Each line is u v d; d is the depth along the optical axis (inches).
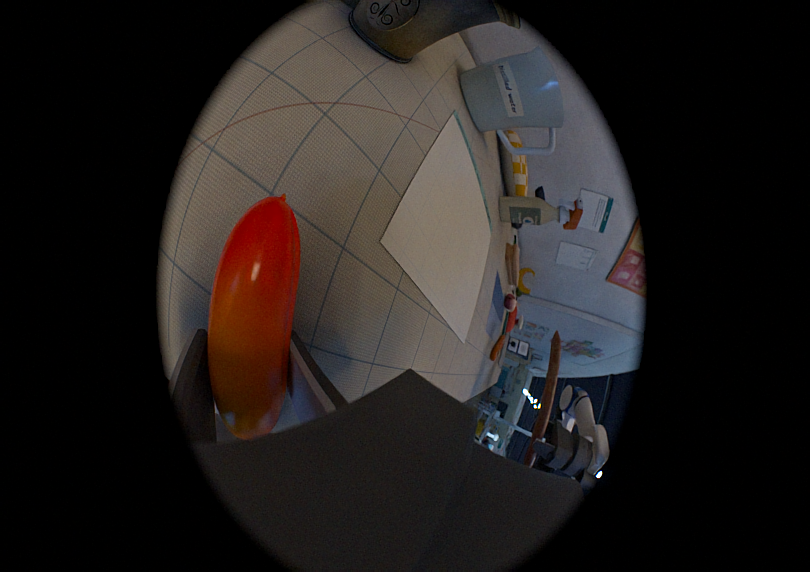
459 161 6.30
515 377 323.75
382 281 4.29
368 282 3.98
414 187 4.52
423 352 6.24
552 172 13.50
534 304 47.45
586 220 12.60
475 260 8.85
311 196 2.62
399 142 3.87
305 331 2.96
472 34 4.95
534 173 16.44
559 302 37.64
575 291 27.36
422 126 4.37
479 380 16.57
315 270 2.98
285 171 2.10
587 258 17.09
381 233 4.02
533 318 57.65
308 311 2.97
